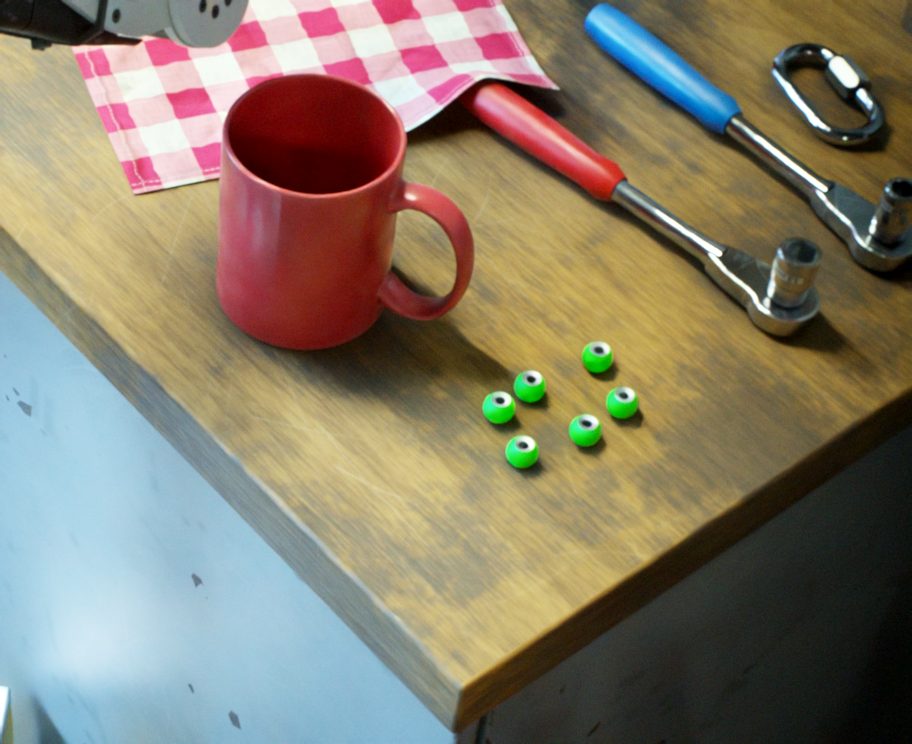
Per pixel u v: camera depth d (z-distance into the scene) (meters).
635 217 1.111
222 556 1.100
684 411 1.031
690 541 0.986
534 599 0.959
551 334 1.059
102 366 1.073
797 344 1.060
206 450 1.022
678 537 0.984
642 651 1.061
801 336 1.063
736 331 1.064
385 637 0.963
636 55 1.165
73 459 1.199
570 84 1.173
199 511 1.098
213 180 1.118
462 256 1.002
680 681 1.125
